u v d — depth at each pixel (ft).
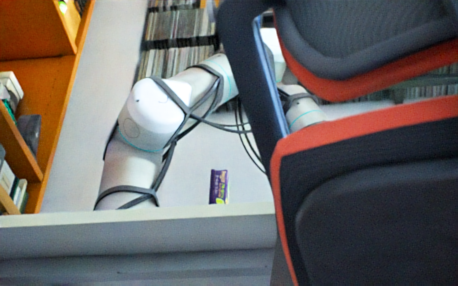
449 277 2.070
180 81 4.947
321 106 6.443
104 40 7.013
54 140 5.875
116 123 4.824
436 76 6.060
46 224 3.520
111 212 3.501
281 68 5.627
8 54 6.575
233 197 5.947
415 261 2.017
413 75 1.930
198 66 5.138
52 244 3.648
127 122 4.723
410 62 1.927
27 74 6.470
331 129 1.844
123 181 4.494
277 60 5.541
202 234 3.503
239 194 5.956
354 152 1.824
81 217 3.512
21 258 3.768
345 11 2.191
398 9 2.026
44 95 6.248
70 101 6.525
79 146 6.138
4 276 3.708
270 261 3.502
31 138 5.595
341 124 1.839
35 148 5.642
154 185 4.520
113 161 4.637
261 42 2.638
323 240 1.963
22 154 5.339
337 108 6.395
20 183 5.410
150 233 3.522
